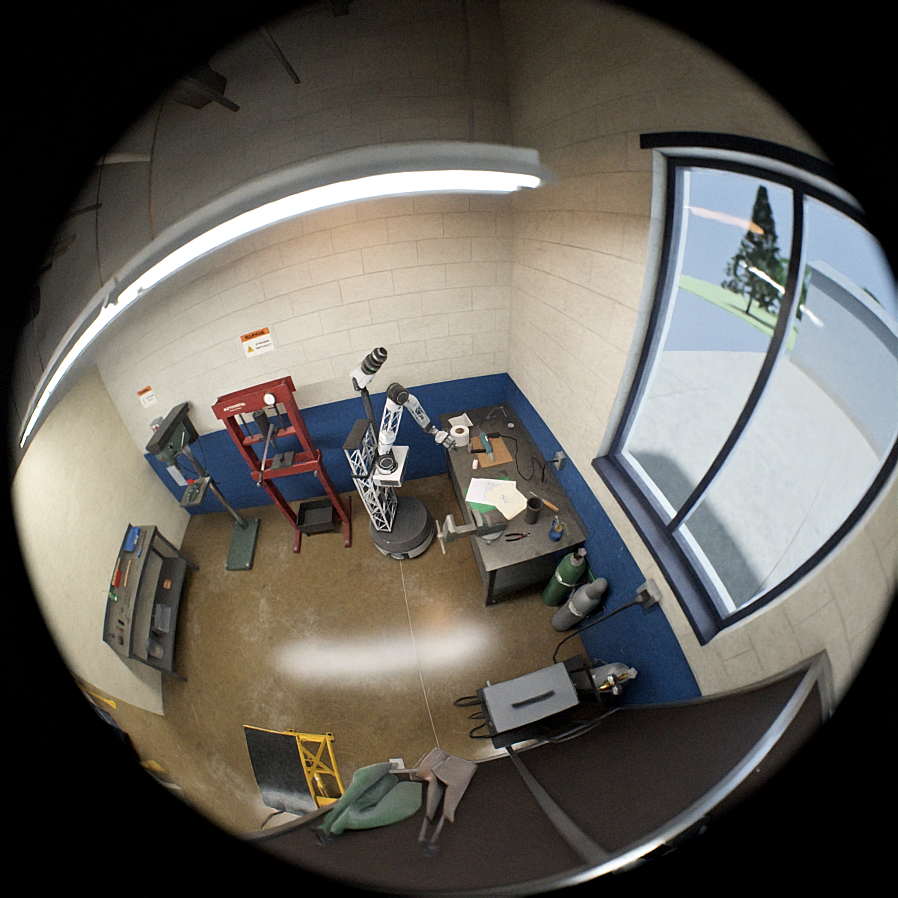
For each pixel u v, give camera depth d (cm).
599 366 131.9
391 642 191.7
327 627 196.2
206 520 268.7
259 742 69.4
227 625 175.5
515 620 205.6
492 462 224.2
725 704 37.6
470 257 191.5
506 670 173.1
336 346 209.8
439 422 285.6
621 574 134.0
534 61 57.8
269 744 71.1
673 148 42.0
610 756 53.4
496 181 55.4
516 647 187.4
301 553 251.2
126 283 25.3
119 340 114.1
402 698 155.0
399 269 185.3
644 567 114.5
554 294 155.4
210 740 67.8
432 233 173.2
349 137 107.8
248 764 67.3
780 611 36.9
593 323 127.7
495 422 265.0
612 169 73.7
